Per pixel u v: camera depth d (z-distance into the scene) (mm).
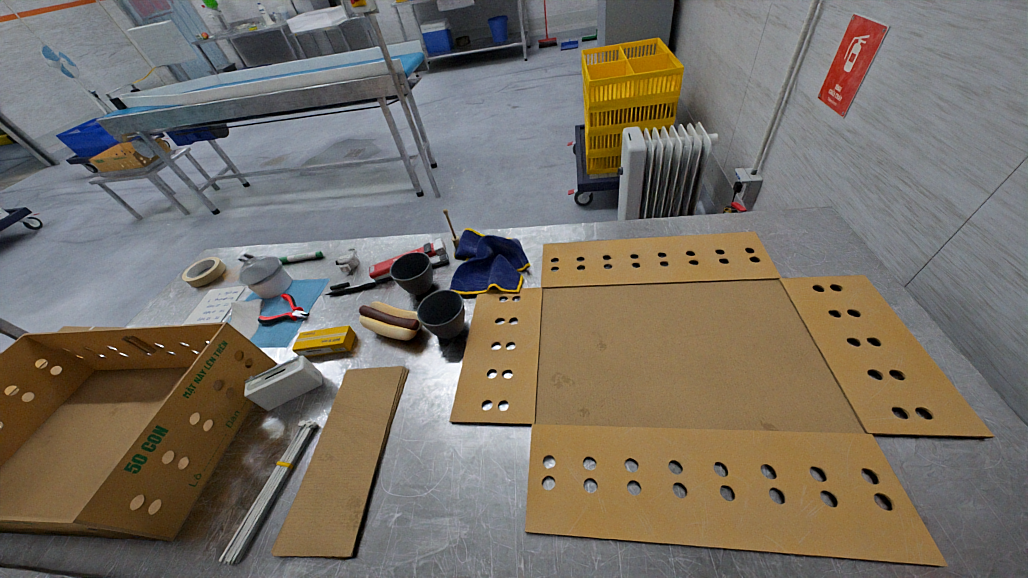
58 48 4741
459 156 3191
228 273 971
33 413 694
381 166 3297
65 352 731
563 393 581
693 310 653
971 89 688
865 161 945
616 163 2300
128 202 3633
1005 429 459
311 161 3634
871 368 529
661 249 768
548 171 2770
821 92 1098
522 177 2768
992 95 654
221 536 515
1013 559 379
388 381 643
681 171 1699
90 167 4372
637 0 2384
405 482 528
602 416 546
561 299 720
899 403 492
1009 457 439
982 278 681
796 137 1235
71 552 532
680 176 1719
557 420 552
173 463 528
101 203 3725
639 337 631
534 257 825
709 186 2058
